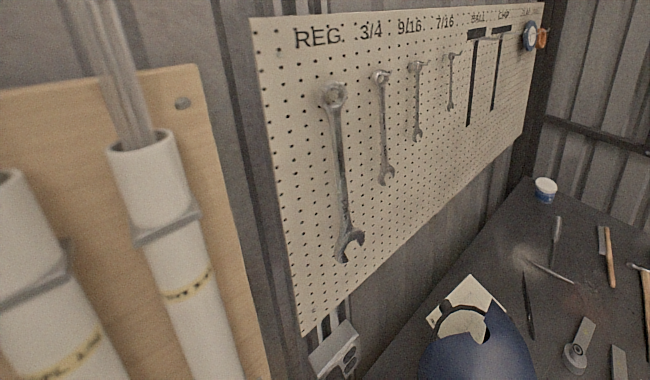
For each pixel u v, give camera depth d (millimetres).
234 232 389
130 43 339
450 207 1166
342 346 611
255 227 506
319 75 427
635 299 899
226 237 382
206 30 381
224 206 370
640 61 1132
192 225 309
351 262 593
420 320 819
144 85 282
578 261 1017
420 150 692
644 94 1165
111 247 293
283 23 367
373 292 892
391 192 642
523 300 882
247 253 506
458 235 1274
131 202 266
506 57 966
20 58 274
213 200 358
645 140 1180
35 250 225
